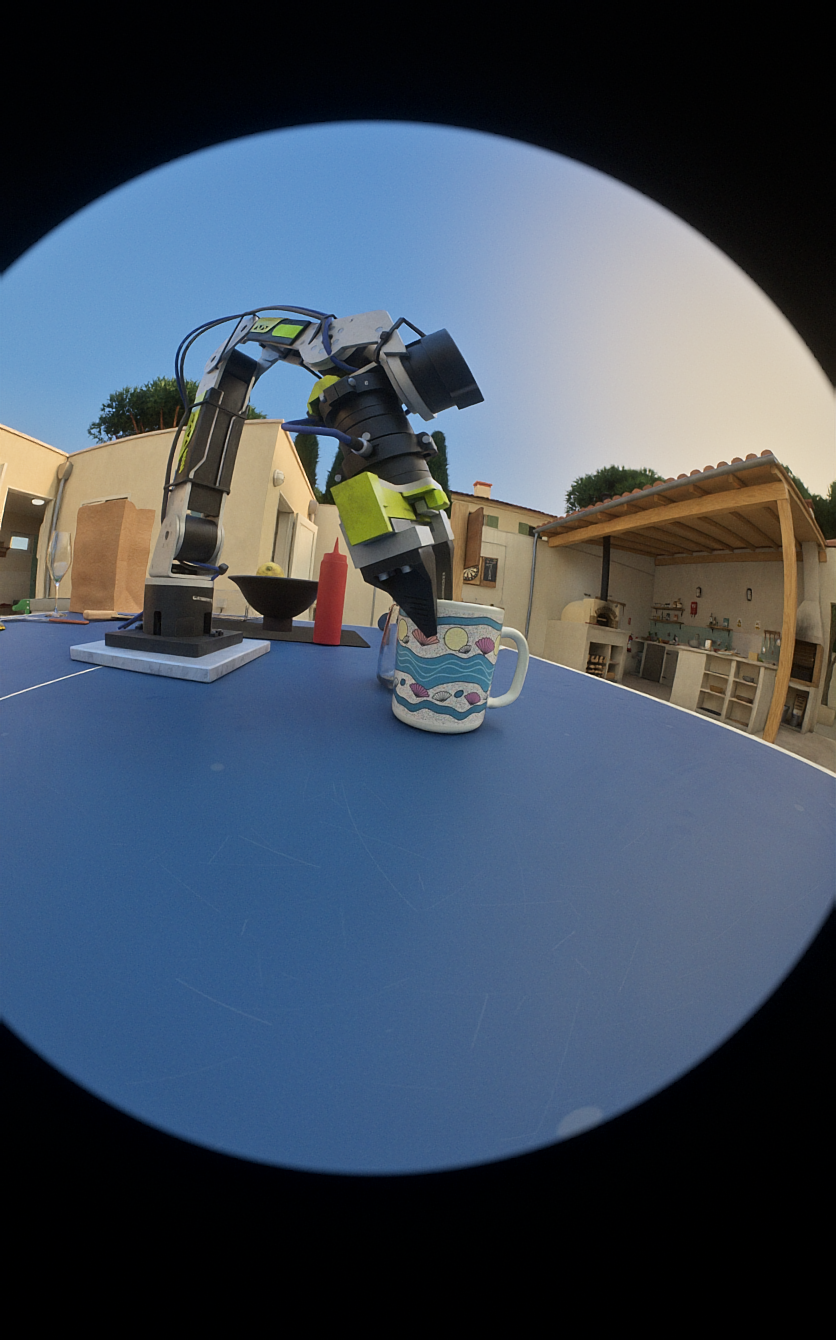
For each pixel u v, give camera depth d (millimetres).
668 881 64
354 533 153
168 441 2738
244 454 2844
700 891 51
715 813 92
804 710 1710
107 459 2683
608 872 79
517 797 140
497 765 176
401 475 196
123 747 135
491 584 5832
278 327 211
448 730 217
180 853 80
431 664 212
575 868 86
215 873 77
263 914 66
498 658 679
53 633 392
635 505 3288
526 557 5895
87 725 144
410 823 119
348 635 807
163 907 57
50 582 2840
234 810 112
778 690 1225
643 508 3306
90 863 59
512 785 152
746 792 98
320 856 95
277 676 336
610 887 72
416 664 219
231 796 120
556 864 90
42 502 3315
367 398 181
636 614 6219
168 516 312
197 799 112
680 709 317
